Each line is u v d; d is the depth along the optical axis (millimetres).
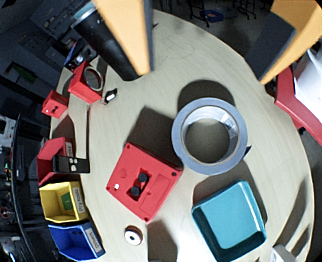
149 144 220
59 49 2727
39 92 1743
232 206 138
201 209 155
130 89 275
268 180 126
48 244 642
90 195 238
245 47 934
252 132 159
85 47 355
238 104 179
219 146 176
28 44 986
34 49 1196
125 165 162
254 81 174
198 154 185
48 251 545
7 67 747
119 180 159
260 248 81
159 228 169
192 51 245
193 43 252
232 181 153
